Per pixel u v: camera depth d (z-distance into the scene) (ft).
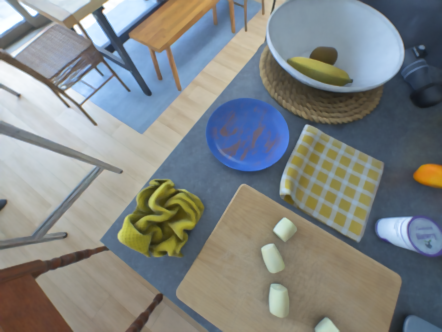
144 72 5.163
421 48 1.236
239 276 0.872
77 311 3.332
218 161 1.136
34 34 5.672
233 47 5.524
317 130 1.165
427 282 0.928
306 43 1.352
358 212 1.007
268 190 1.080
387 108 1.278
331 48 1.175
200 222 1.019
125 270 3.566
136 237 0.817
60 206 3.261
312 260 0.896
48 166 4.248
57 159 4.307
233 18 5.218
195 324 3.292
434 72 1.396
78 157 2.949
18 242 2.826
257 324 0.809
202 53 5.412
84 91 4.939
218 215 1.032
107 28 3.181
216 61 5.331
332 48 1.175
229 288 0.855
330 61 1.200
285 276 0.873
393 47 1.109
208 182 1.093
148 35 3.608
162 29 3.666
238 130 1.184
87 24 5.842
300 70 1.069
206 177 1.103
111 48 4.365
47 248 3.675
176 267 0.945
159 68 4.732
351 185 1.068
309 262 0.893
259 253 0.905
